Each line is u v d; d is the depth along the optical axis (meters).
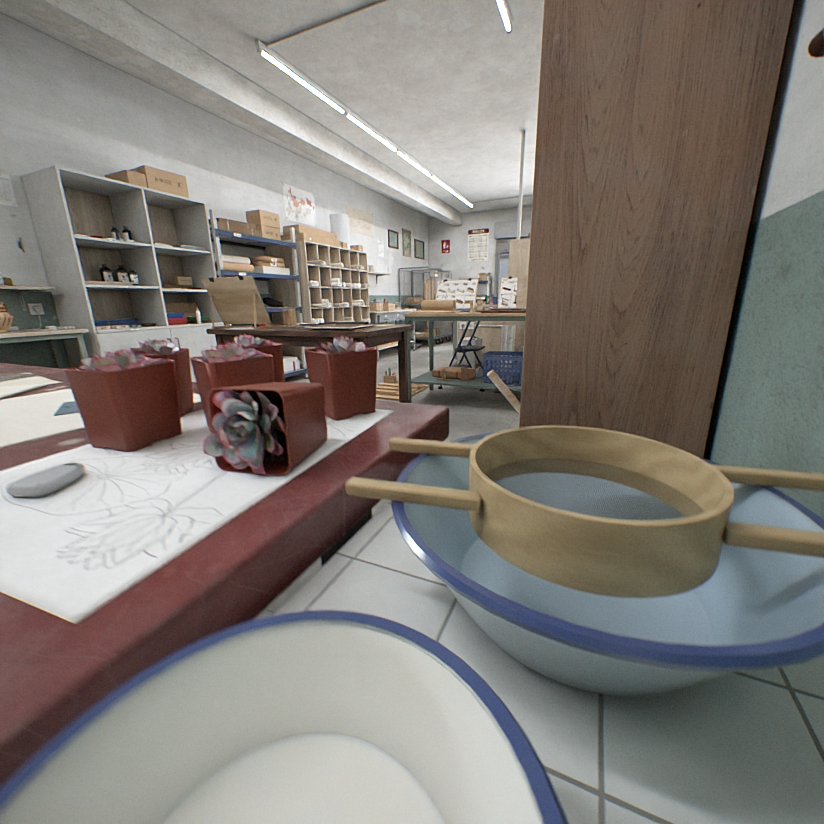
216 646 0.173
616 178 0.763
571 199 0.803
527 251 3.954
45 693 0.179
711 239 0.726
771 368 0.590
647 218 0.758
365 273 6.139
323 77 3.522
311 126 4.313
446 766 0.153
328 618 0.185
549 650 0.191
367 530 0.390
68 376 0.463
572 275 0.837
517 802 0.124
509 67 3.427
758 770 0.187
